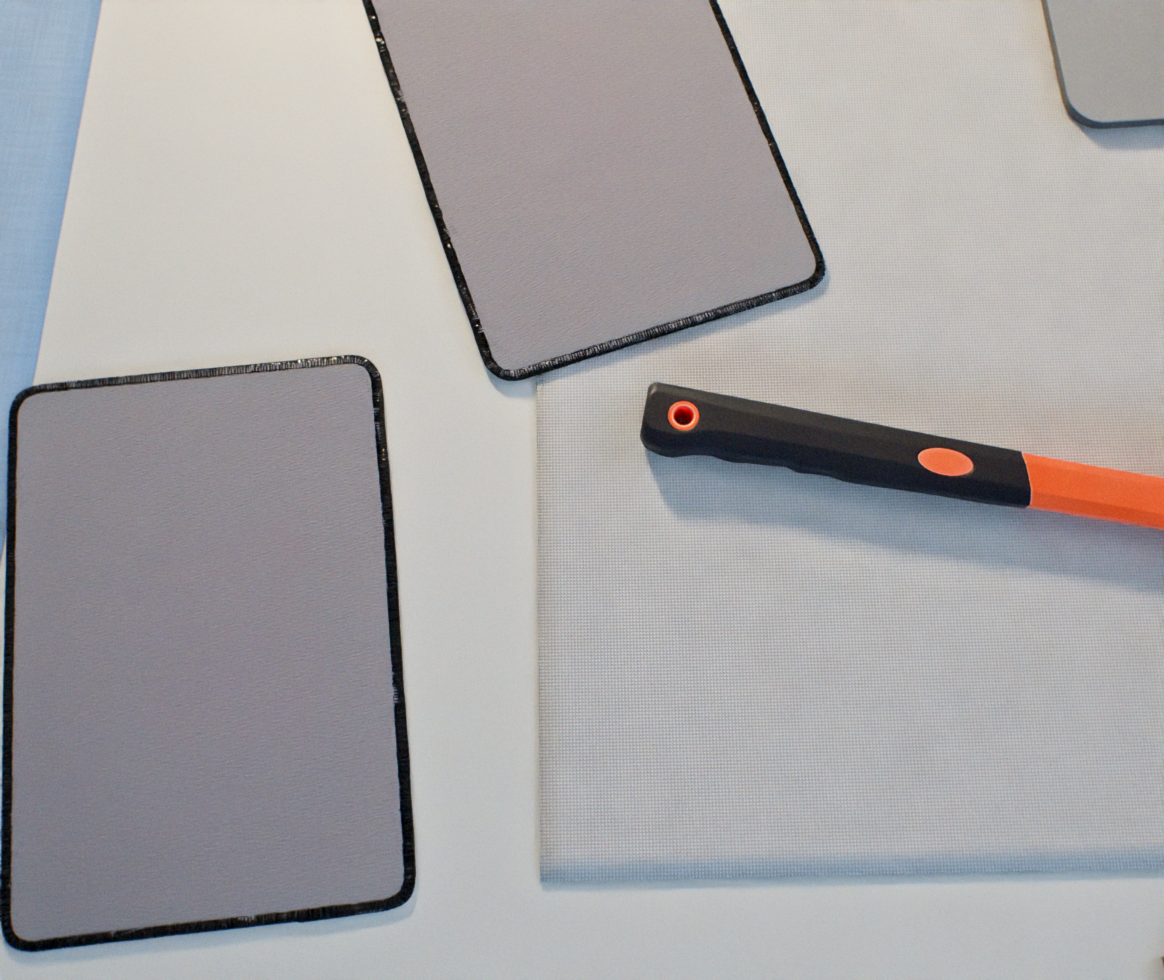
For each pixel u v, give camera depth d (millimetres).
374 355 578
